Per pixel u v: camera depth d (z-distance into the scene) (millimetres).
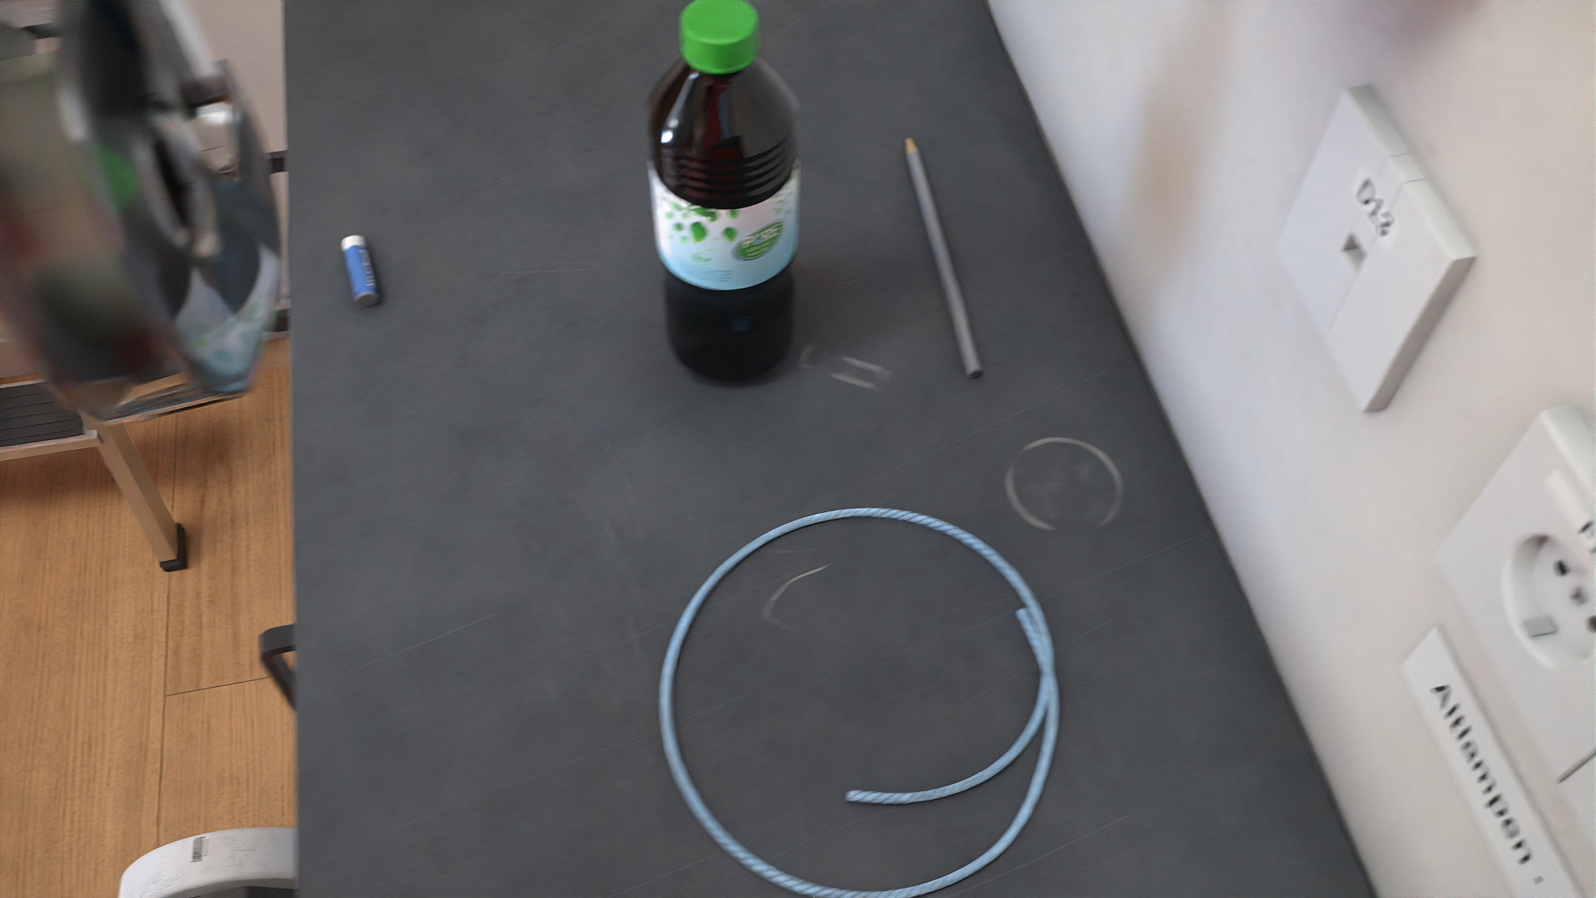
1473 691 491
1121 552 665
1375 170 482
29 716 1570
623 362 723
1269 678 630
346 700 616
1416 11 461
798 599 648
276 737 1561
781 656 632
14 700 1581
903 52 859
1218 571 660
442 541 662
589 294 748
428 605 643
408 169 796
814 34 867
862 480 685
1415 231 465
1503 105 427
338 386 711
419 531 665
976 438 700
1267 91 563
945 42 865
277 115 1590
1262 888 578
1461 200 453
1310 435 573
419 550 659
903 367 724
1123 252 735
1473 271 453
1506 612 447
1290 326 575
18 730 1561
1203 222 638
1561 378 421
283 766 1542
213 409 1806
